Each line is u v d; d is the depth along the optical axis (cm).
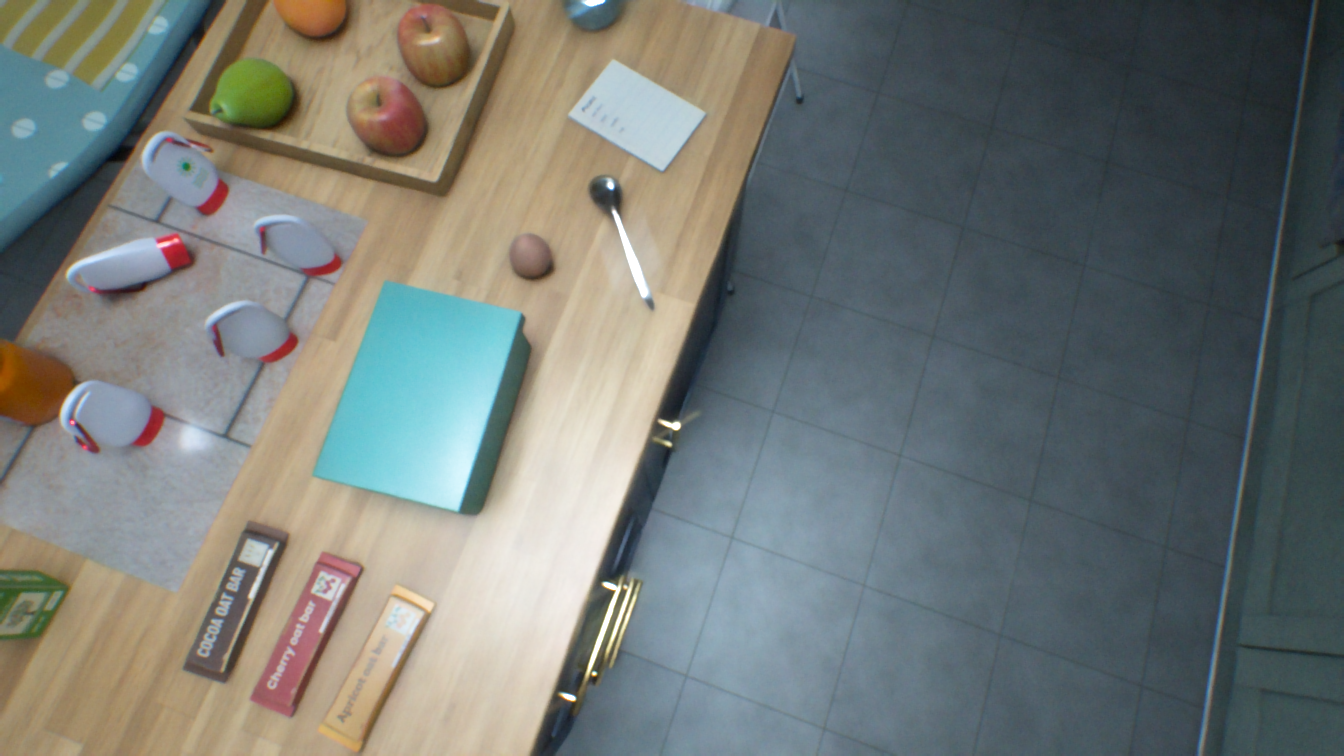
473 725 67.3
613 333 77.3
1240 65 193.5
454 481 64.3
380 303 68.6
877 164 185.5
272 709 66.6
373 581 70.6
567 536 71.8
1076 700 152.6
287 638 67.5
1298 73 192.9
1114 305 175.7
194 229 80.2
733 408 168.8
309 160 81.6
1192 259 178.9
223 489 72.8
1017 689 153.1
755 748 150.1
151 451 73.8
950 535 161.4
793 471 165.0
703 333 139.2
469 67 85.1
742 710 151.9
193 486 72.9
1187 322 174.6
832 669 154.1
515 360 71.4
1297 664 126.6
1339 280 147.0
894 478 164.6
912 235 180.4
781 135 187.6
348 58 85.4
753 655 154.8
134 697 67.8
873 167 185.3
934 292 176.4
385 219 80.7
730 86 85.3
